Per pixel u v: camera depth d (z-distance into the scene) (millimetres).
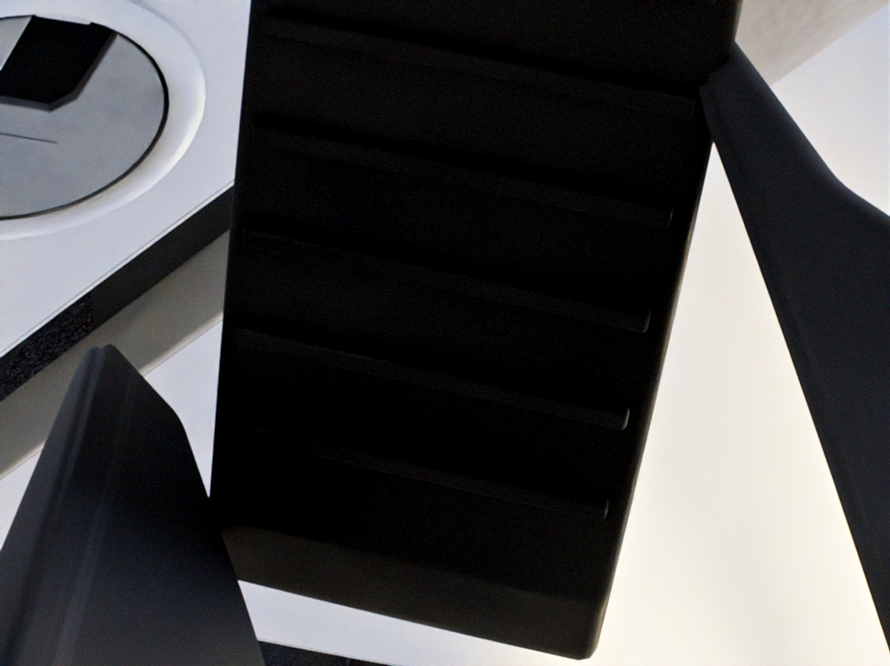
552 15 126
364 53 129
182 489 153
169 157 429
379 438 147
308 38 129
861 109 489
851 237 103
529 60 127
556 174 132
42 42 495
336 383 145
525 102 130
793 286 103
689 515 722
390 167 133
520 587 151
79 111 405
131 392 152
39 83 490
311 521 152
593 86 126
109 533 140
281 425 147
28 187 424
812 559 820
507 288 135
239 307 143
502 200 134
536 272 136
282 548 155
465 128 132
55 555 132
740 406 641
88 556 136
